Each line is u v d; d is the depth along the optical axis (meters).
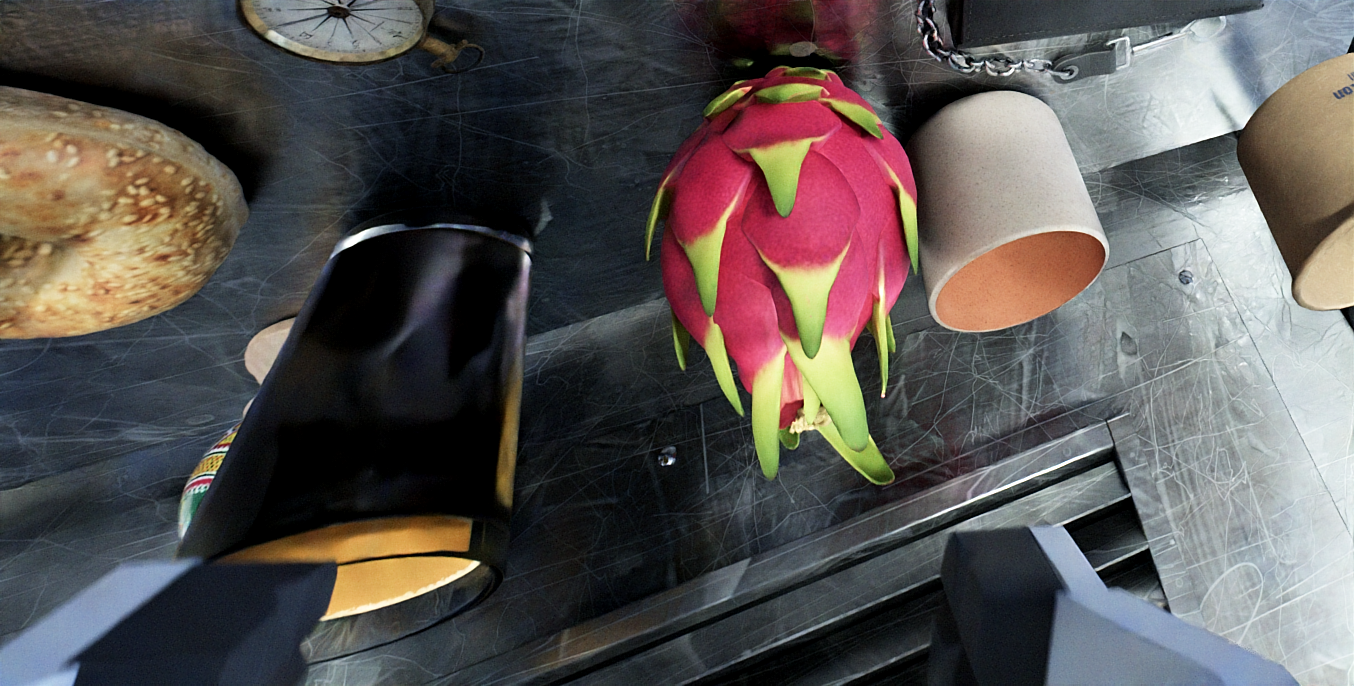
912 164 0.332
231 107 0.231
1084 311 0.408
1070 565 0.086
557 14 0.248
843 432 0.212
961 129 0.325
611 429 0.361
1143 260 0.431
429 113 0.256
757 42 0.284
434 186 0.277
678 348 0.240
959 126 0.326
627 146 0.296
